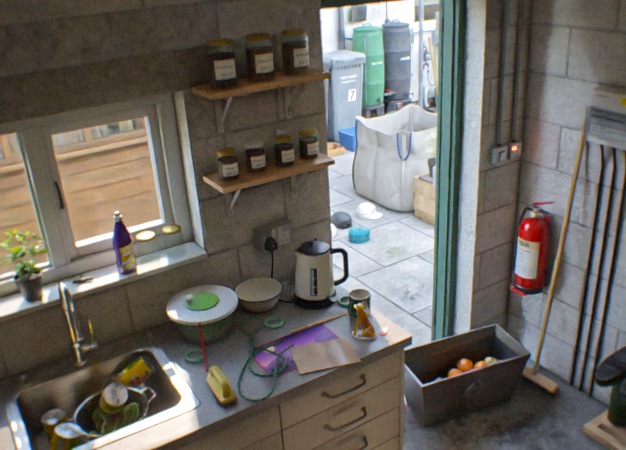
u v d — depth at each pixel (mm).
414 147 5233
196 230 2378
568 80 2800
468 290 3327
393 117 5978
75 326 1881
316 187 2537
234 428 1943
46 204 2090
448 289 3398
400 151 5262
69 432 1826
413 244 4901
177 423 1842
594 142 2772
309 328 2264
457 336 3217
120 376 2127
